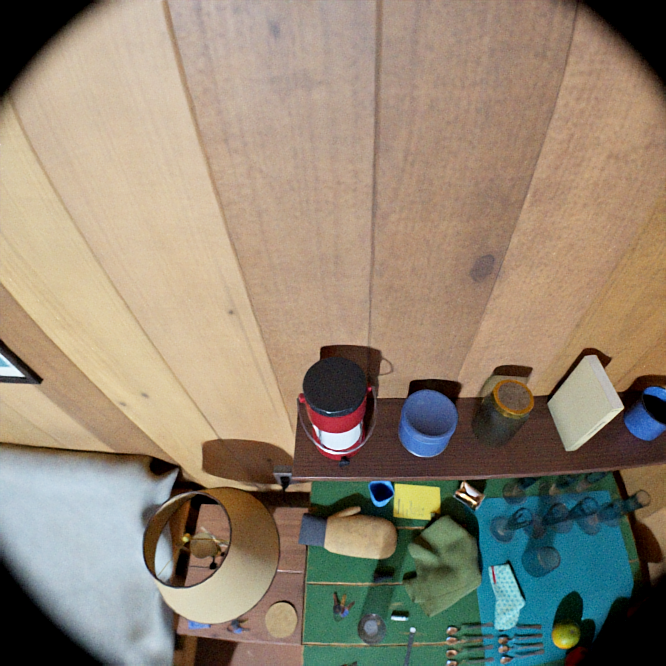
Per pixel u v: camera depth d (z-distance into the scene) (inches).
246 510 33.20
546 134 13.73
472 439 27.41
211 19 10.84
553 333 23.30
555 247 17.95
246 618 39.94
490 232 17.42
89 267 19.49
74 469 40.07
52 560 42.82
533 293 20.54
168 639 37.47
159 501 43.59
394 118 13.49
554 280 19.70
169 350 25.51
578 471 25.36
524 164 14.66
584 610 32.53
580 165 14.50
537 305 21.30
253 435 36.69
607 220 16.52
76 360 26.88
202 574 43.26
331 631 33.67
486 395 29.65
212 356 25.98
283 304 21.63
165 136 14.01
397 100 12.96
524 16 10.44
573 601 33.35
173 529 45.85
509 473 25.51
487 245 18.03
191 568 43.72
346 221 17.13
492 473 25.60
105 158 14.62
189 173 15.31
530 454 26.32
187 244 18.31
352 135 14.04
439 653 31.76
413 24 10.97
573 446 25.55
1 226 17.09
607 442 26.39
